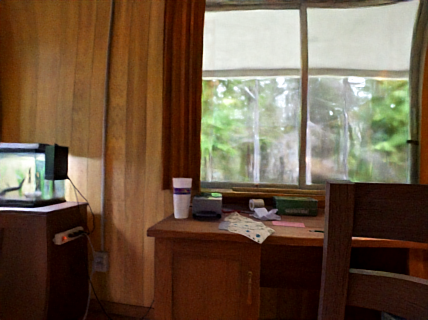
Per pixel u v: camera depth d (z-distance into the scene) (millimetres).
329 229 353
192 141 1442
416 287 332
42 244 1229
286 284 1387
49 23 1664
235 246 878
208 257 889
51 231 1261
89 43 1626
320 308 381
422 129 1315
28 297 1242
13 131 1690
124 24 1598
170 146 1476
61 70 1649
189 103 1462
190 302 903
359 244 807
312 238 825
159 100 1564
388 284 343
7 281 1255
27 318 1231
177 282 909
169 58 1472
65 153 1443
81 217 1443
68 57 1644
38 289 1229
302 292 1454
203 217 1034
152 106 1569
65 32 1649
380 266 985
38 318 1225
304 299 1452
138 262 1571
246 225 933
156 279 910
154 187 1563
